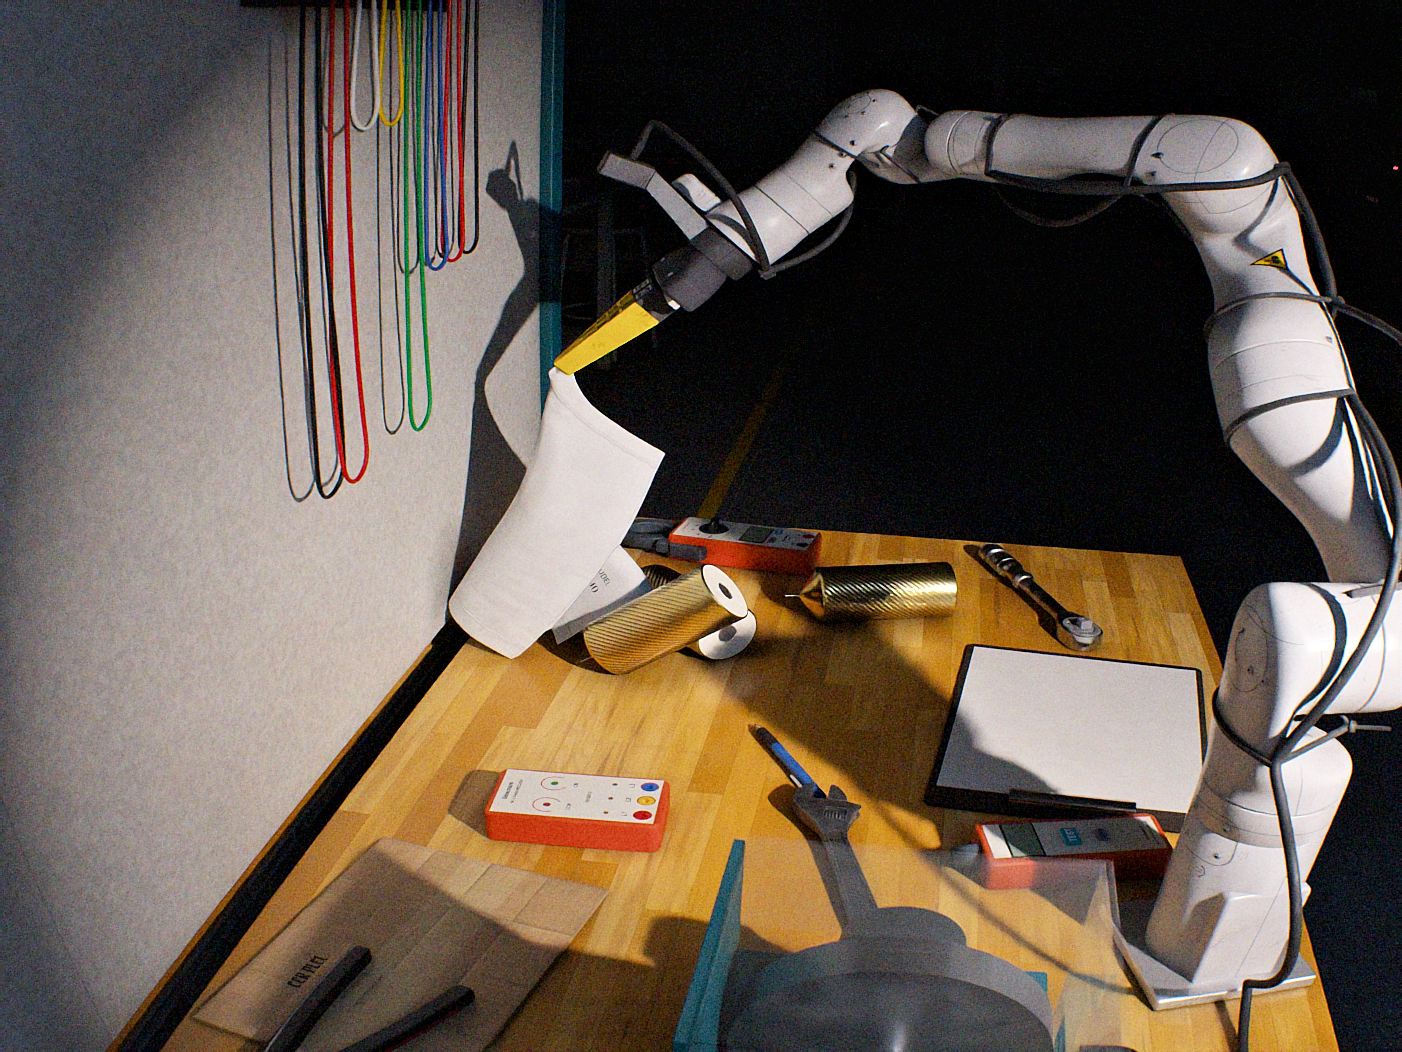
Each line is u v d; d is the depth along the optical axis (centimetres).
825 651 130.2
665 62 636.2
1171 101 1074.1
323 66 85.7
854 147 106.2
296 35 80.7
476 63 105.8
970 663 127.5
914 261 813.5
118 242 65.9
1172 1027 77.4
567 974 82.9
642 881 93.5
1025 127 96.9
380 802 101.9
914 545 157.2
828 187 108.6
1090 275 798.1
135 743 73.7
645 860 96.1
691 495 394.0
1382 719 268.5
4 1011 59.0
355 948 81.9
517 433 146.6
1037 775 107.9
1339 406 75.9
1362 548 73.2
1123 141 89.6
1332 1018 176.6
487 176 124.4
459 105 103.8
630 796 99.4
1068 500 398.8
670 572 133.3
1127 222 1082.2
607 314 116.5
